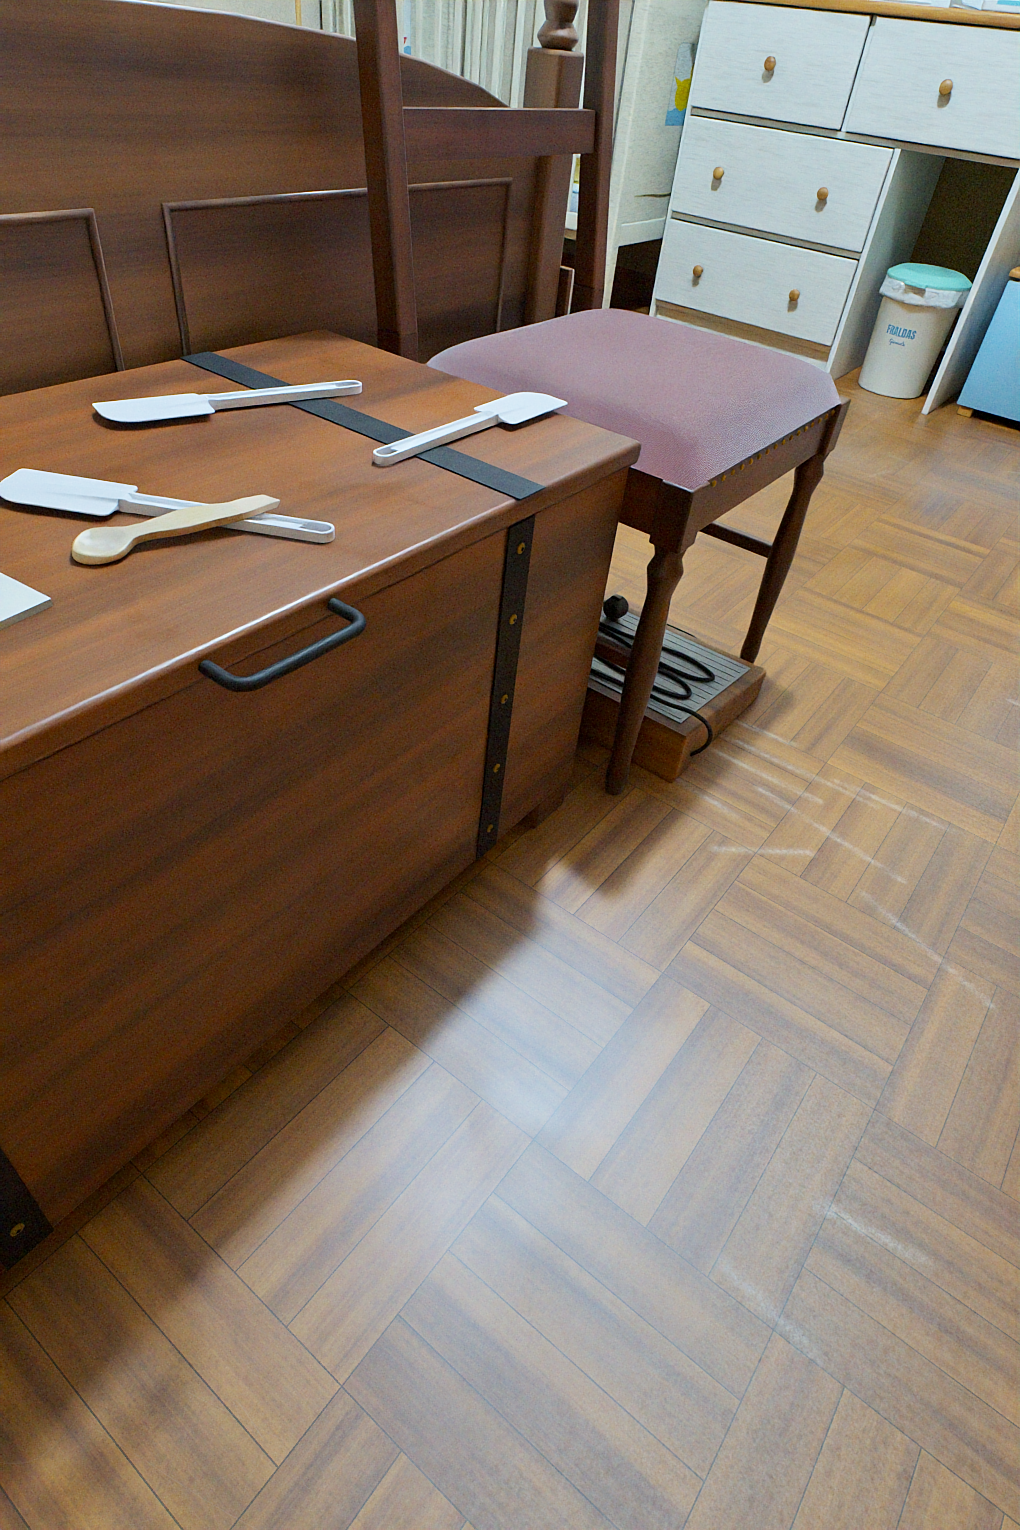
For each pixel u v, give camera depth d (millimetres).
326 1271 686
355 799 706
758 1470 616
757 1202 759
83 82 717
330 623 579
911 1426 645
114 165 765
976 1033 914
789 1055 873
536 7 3030
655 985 922
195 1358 635
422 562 616
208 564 561
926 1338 691
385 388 847
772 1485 611
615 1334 672
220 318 915
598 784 1157
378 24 823
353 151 950
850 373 2778
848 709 1346
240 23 795
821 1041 889
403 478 691
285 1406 618
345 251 1003
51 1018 540
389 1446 607
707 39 2385
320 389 800
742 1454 622
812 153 2365
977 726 1344
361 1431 612
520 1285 692
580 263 1237
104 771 483
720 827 1117
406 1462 601
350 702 639
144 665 473
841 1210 761
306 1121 776
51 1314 647
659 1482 606
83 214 758
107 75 729
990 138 2125
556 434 796
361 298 1053
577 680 961
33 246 744
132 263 817
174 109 783
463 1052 841
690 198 2609
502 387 956
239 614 520
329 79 889
